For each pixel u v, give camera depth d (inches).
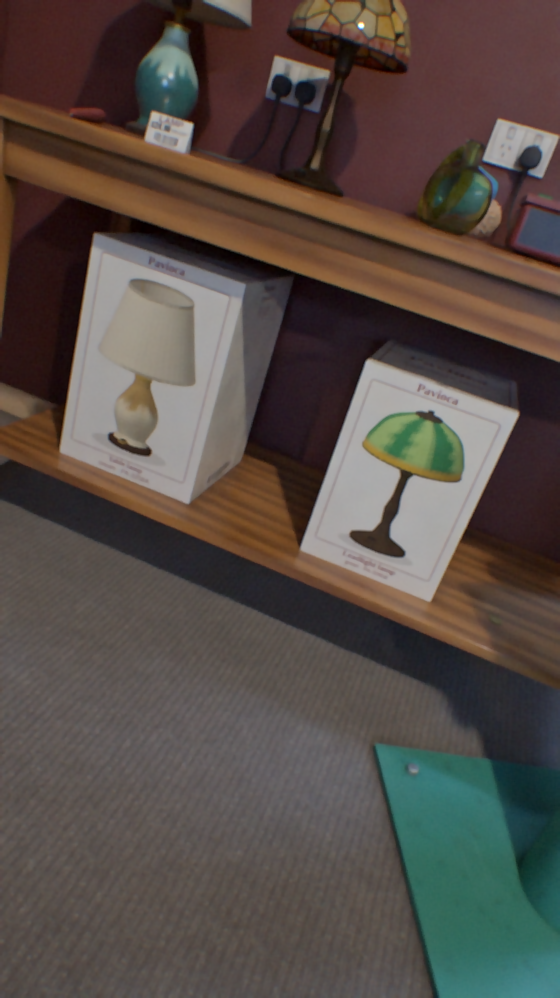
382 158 53.68
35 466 49.80
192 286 43.90
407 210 54.45
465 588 50.07
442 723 47.69
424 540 45.42
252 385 53.36
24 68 59.92
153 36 55.72
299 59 53.03
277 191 36.72
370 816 38.91
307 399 62.64
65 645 44.38
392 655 53.18
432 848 37.51
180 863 33.29
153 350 46.31
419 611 45.49
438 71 50.47
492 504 60.74
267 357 54.23
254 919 31.84
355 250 37.71
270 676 47.16
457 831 39.02
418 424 42.73
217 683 45.13
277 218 38.40
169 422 47.92
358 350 59.61
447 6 48.92
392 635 55.60
